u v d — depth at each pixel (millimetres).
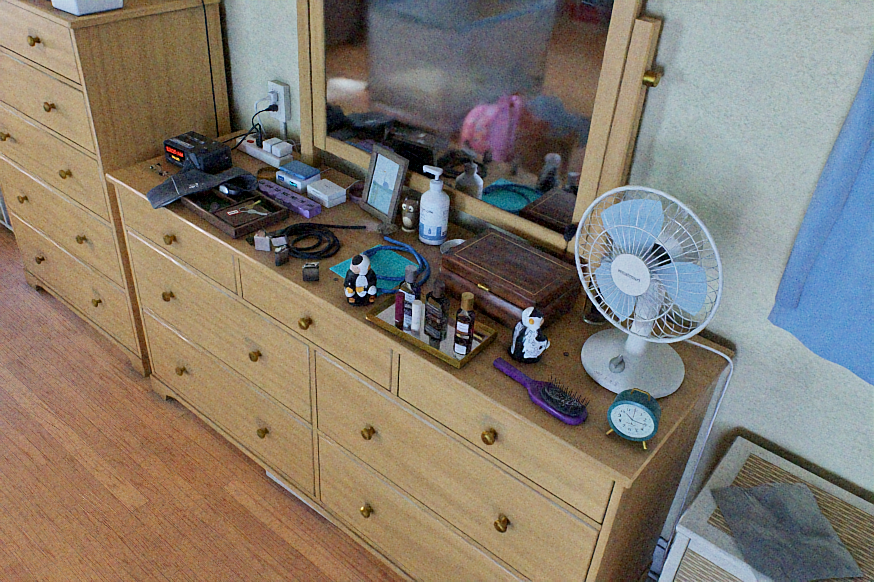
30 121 2338
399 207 2027
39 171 2454
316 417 1907
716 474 1566
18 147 2485
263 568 2007
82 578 1947
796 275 1333
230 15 2272
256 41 2244
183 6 2126
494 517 1587
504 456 1481
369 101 1939
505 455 1478
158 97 2198
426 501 1734
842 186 1224
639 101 1461
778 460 1612
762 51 1349
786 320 1403
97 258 2444
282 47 2180
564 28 1500
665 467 1572
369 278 1619
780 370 1586
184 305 2126
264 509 2167
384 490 1836
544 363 1516
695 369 1533
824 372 1525
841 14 1247
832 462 1597
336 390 1786
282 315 1803
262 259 1766
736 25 1359
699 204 1549
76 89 2053
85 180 2254
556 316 1631
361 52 1885
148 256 2145
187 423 2428
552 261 1655
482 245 1693
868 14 1222
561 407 1379
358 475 1888
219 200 1977
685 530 1444
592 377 1481
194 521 2116
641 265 1283
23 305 2884
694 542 1454
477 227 1978
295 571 2006
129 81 2106
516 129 1678
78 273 2608
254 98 2366
